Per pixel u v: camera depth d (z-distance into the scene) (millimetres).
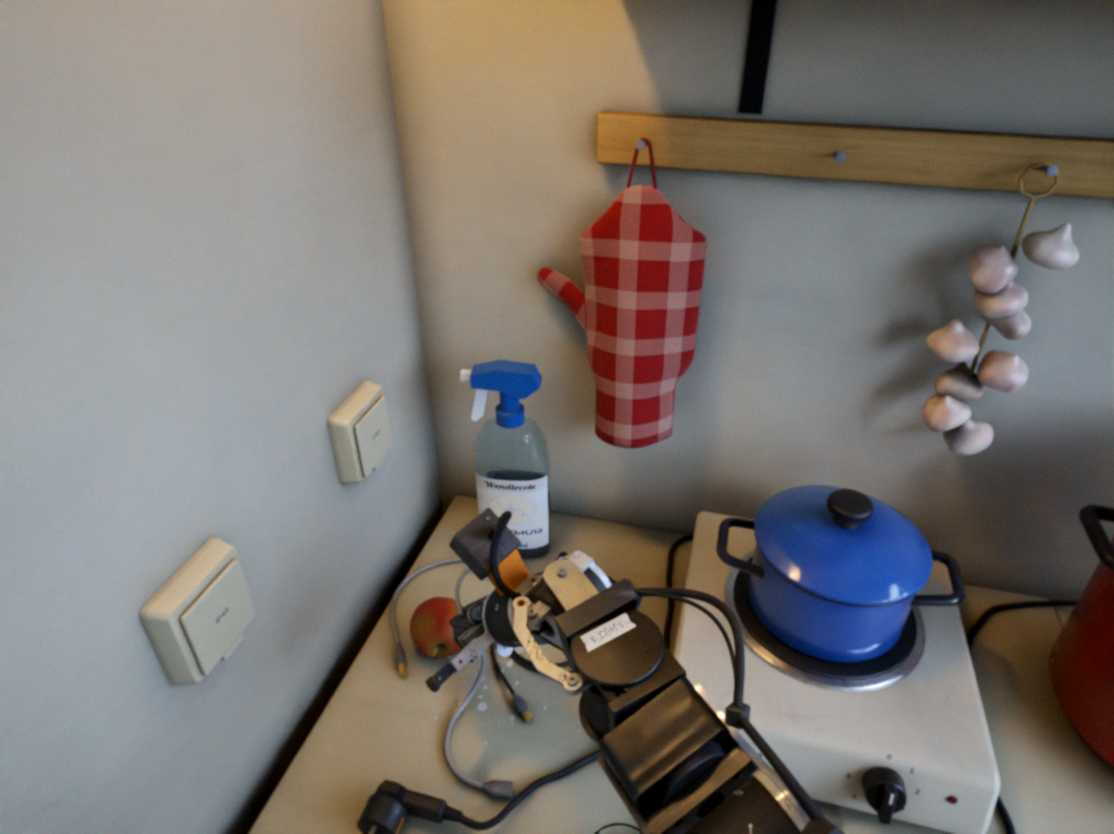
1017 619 833
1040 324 701
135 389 475
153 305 480
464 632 645
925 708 649
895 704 652
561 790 664
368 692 750
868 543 659
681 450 886
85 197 420
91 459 450
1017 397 744
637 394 774
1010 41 590
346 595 798
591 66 681
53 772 455
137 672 512
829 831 373
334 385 713
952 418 700
